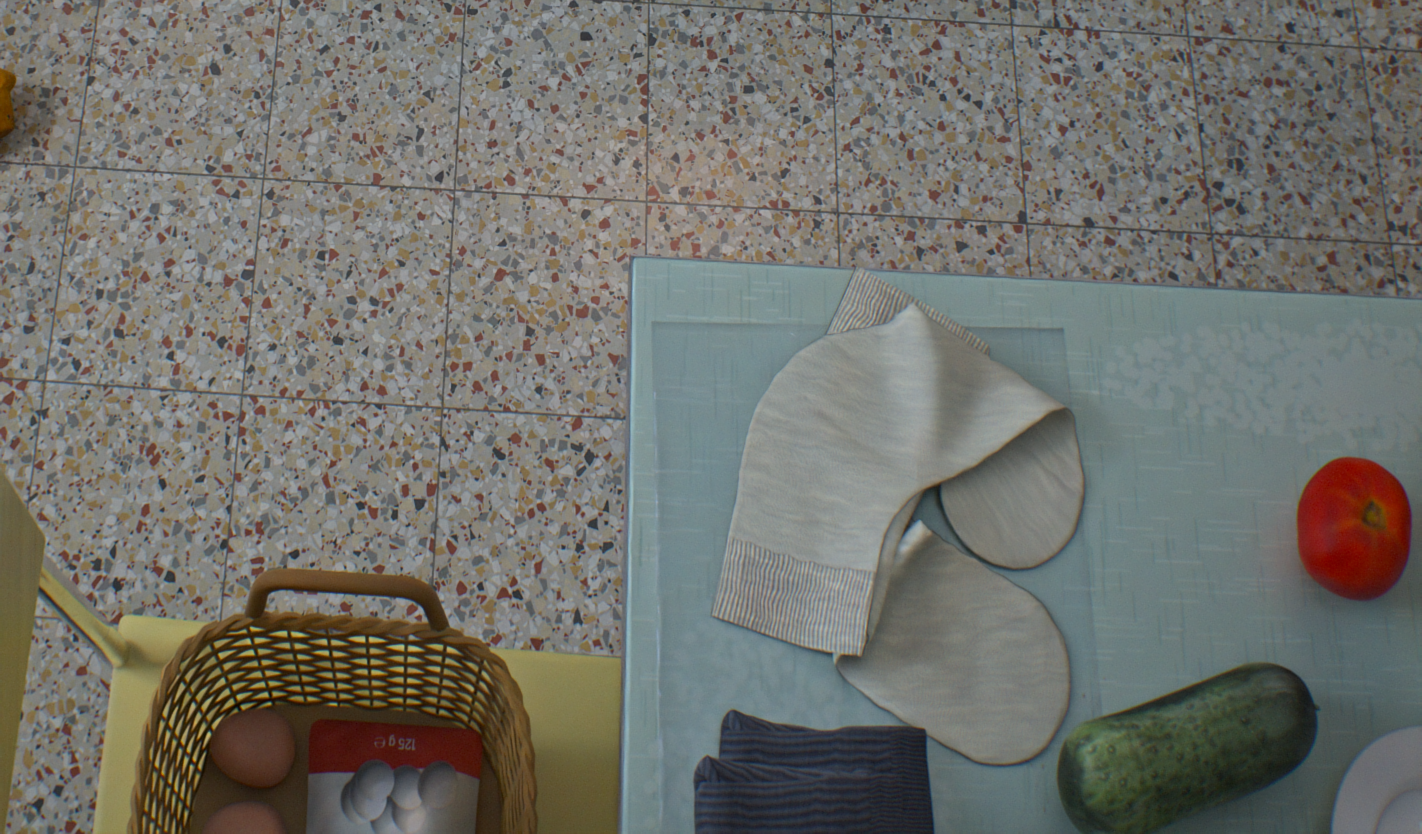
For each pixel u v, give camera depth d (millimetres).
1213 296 1058
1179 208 1914
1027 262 1888
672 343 1043
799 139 1941
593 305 1865
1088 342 1046
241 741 1194
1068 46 1989
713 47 1983
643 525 1002
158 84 1957
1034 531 999
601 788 1233
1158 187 1923
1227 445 1022
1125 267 1887
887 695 963
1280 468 1017
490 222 1899
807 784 909
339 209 1903
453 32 1986
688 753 953
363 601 1743
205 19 1989
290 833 1212
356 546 1764
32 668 1713
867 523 988
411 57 1973
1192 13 2007
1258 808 943
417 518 1776
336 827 1172
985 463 1014
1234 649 976
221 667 1182
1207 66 1981
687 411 1027
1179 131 1950
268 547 1762
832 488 1003
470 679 1179
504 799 1198
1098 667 972
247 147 1929
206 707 1202
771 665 972
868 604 963
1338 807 928
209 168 1919
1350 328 1050
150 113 1943
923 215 1908
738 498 1006
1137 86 1970
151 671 1259
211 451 1799
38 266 1873
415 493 1785
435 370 1835
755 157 1932
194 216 1898
